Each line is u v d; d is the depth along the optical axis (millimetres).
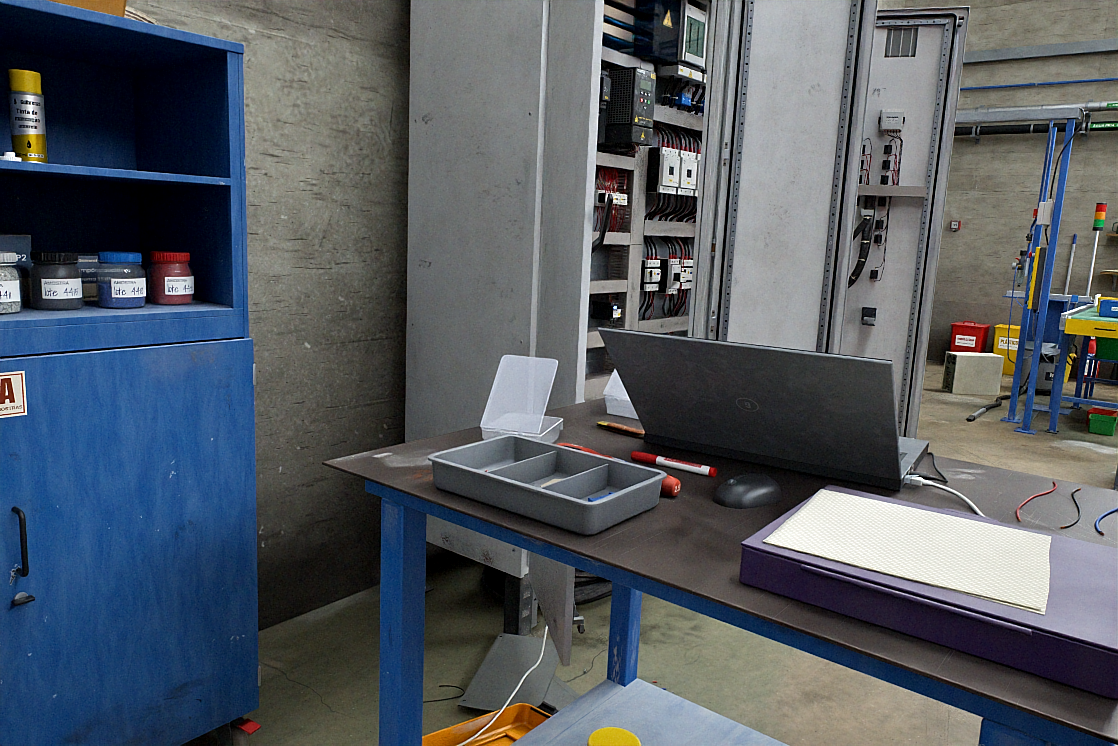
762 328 3035
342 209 2451
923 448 1367
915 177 3622
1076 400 5433
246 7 2136
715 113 2921
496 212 2307
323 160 2377
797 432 1201
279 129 2256
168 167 1830
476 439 1375
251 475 1745
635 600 1773
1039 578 790
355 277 2522
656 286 3395
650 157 3228
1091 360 6604
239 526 1740
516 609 2440
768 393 1153
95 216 1865
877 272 3710
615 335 1197
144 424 1553
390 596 1240
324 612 2565
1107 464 4775
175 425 1600
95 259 1710
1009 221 8069
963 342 8117
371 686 2173
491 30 2249
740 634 2545
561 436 1419
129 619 1584
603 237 1754
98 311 1544
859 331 3785
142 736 1639
